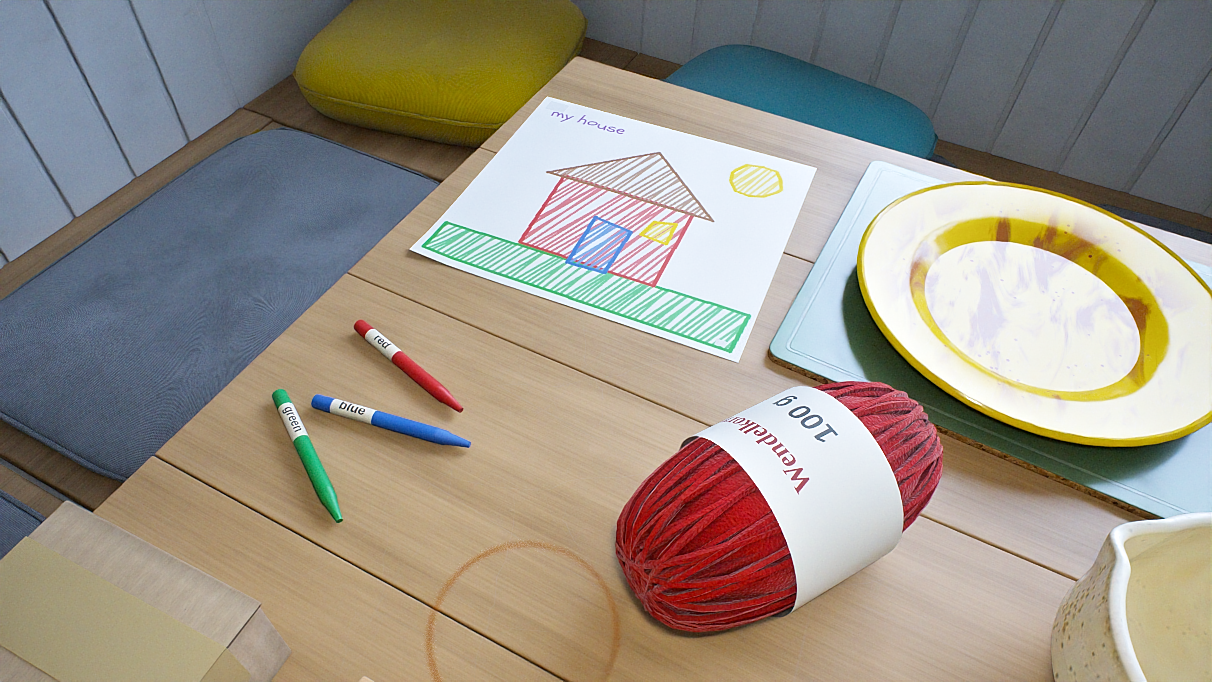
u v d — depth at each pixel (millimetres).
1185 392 415
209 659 283
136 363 761
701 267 498
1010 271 490
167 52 983
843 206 544
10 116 849
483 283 483
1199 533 314
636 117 607
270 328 801
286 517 376
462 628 344
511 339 454
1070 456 406
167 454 397
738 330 464
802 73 973
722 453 320
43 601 295
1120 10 920
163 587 300
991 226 508
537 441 409
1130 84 967
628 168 563
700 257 504
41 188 902
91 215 960
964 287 479
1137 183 1040
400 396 425
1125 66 956
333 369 436
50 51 856
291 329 454
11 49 820
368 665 332
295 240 888
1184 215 1030
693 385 437
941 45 1037
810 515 301
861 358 445
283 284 839
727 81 945
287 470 393
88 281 839
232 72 1088
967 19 1007
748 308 476
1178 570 339
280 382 429
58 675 278
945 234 501
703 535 301
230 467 393
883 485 314
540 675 332
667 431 416
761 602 303
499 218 522
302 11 1161
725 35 1168
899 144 903
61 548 309
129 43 934
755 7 1118
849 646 344
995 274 488
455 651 337
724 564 298
